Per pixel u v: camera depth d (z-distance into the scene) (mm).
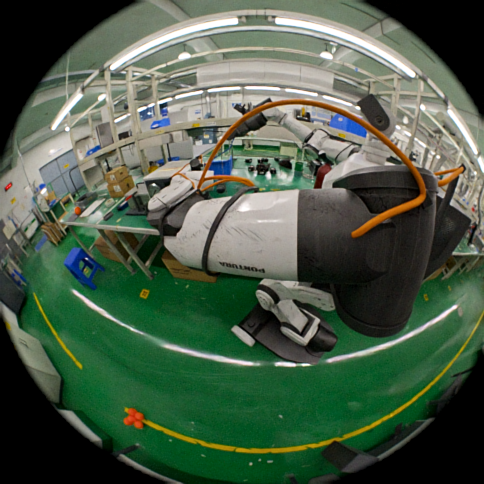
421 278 65
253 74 783
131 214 814
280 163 1499
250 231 114
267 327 918
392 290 75
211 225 127
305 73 714
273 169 1306
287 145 3569
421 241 59
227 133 116
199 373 757
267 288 681
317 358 725
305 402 577
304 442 289
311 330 742
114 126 757
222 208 126
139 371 655
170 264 1196
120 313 994
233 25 784
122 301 1090
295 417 489
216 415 512
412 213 60
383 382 510
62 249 1447
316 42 1057
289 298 619
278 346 815
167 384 640
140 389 537
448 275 995
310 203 102
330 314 1108
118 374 562
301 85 803
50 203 1326
